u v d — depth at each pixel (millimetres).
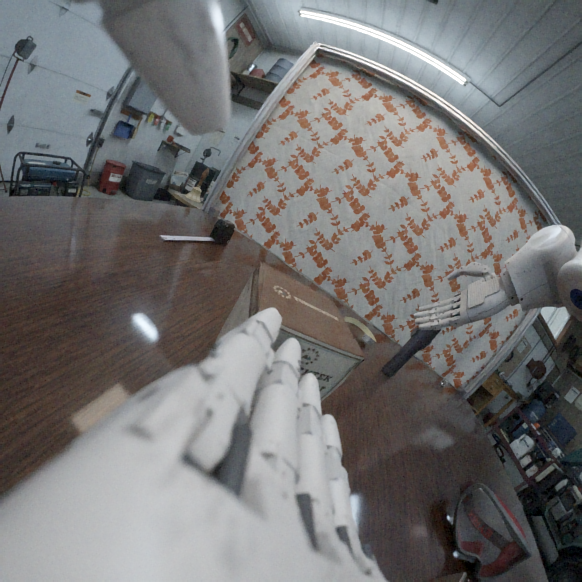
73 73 709
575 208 1072
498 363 512
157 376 145
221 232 461
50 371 83
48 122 850
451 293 555
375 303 628
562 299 118
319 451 53
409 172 508
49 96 670
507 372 2693
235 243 557
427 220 531
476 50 723
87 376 103
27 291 101
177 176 3178
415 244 556
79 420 77
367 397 287
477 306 234
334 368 134
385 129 493
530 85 576
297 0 1140
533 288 161
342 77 475
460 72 1118
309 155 580
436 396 439
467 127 395
